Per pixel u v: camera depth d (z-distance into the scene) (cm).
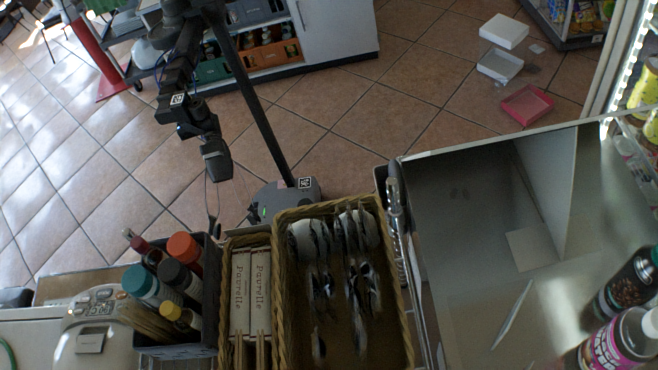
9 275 217.8
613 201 61.6
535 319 54.4
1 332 78.8
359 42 240.8
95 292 75.8
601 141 68.8
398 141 214.4
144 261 61.7
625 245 56.8
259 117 154.1
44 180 261.9
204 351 56.9
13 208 253.3
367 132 222.3
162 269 56.4
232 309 59.0
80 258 213.5
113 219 225.1
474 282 60.0
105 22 388.8
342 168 211.8
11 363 72.3
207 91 265.3
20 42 441.7
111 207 231.0
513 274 59.2
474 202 67.8
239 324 57.4
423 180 72.5
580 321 52.4
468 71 234.3
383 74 247.1
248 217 93.2
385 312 58.6
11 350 75.0
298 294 63.0
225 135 244.4
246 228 64.2
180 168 236.6
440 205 68.9
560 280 56.7
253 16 225.5
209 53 255.8
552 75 219.7
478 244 63.4
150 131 263.2
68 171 260.6
